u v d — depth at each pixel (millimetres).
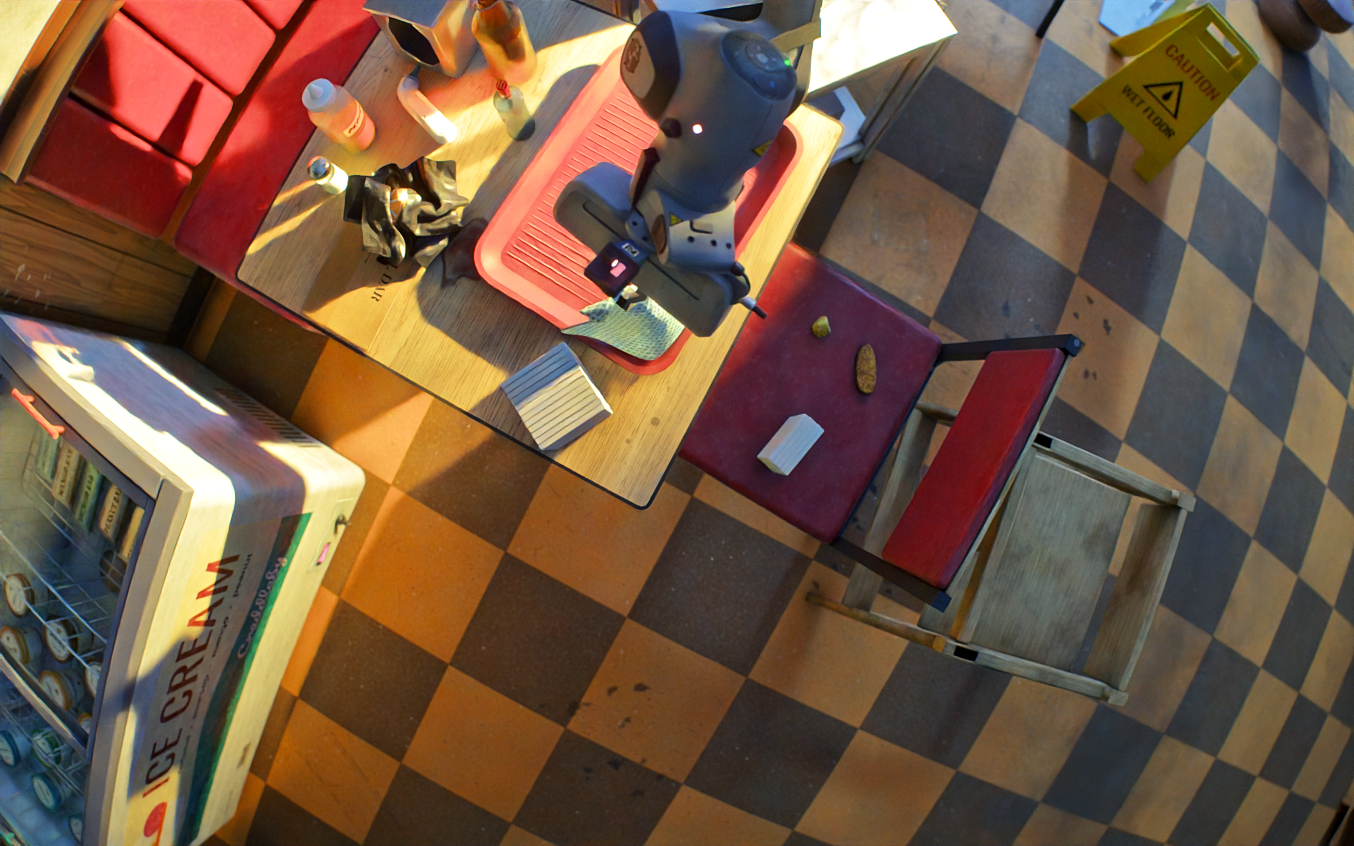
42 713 962
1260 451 1829
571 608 1819
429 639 1817
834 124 1097
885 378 1368
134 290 1523
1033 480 1309
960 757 1804
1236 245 1849
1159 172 1789
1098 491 1308
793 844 1798
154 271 1570
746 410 1367
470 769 1805
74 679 1187
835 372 1369
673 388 1084
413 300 1089
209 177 1390
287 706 1810
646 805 1802
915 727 1808
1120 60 1867
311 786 1802
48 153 943
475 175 1095
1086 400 1834
